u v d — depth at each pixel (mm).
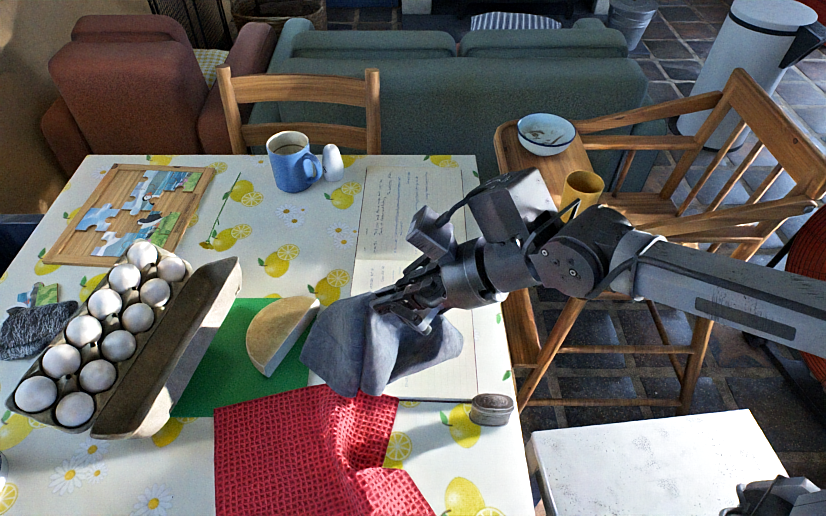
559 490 625
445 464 642
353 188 1011
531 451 688
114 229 929
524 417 1474
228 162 1071
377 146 1218
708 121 1124
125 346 697
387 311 623
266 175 1040
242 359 741
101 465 643
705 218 894
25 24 1523
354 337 656
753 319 345
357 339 656
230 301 753
